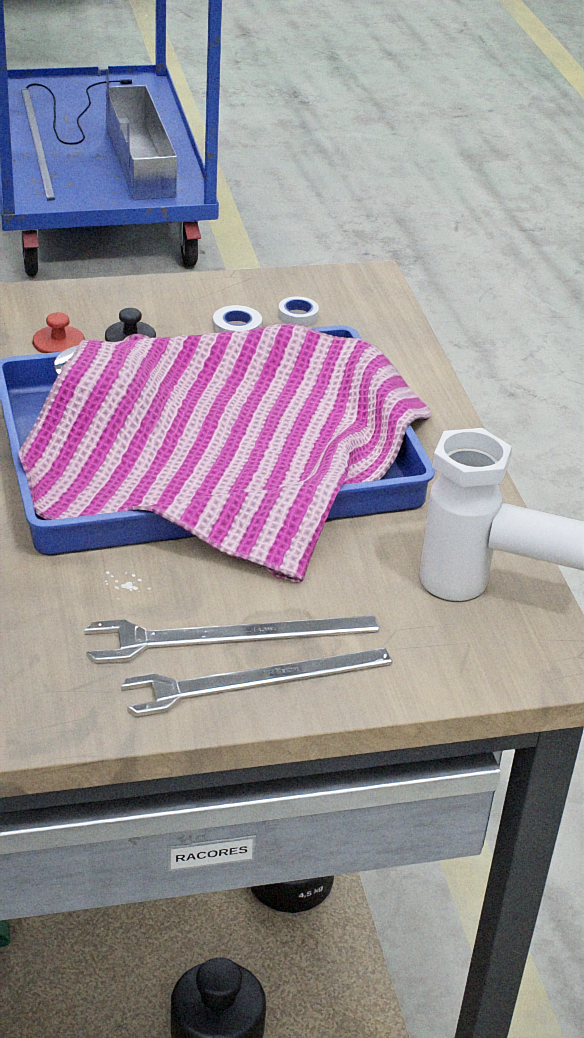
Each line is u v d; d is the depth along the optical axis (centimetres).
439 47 472.1
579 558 127.8
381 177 399.6
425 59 463.9
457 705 123.8
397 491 141.1
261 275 175.7
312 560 136.9
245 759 120.5
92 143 372.1
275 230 373.8
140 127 379.9
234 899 196.2
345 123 424.5
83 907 133.8
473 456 130.4
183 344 155.5
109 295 170.4
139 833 124.2
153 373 149.9
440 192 394.8
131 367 146.8
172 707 121.8
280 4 493.1
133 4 486.1
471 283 359.1
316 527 135.8
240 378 156.1
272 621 130.3
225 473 144.5
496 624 131.6
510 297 355.0
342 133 419.3
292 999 185.1
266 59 456.9
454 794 129.6
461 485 125.5
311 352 158.3
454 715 122.9
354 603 132.7
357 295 173.4
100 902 133.8
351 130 421.2
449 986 208.9
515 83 453.5
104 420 144.6
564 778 133.7
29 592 131.5
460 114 433.7
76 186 354.0
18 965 186.6
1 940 188.2
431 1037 202.6
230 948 190.3
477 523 128.2
